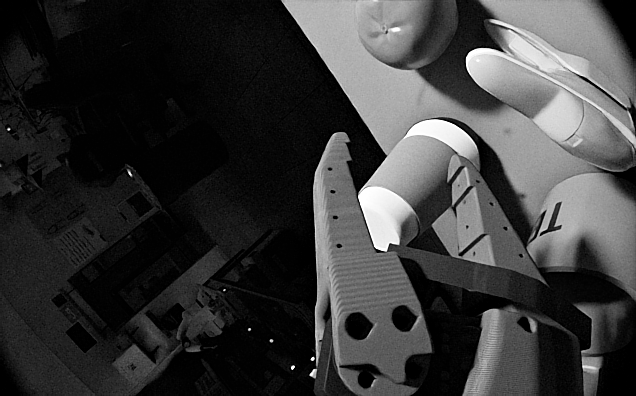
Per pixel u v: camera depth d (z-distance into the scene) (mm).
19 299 3795
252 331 2405
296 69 1562
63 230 4258
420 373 59
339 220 91
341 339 59
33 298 3900
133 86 2031
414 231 194
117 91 1970
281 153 2157
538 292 65
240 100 2083
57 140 3643
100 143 2610
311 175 2078
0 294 3596
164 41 2264
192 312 3829
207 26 1810
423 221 194
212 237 5347
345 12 234
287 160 2161
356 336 66
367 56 247
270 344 2138
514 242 91
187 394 7313
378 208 187
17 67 2067
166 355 4711
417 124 239
